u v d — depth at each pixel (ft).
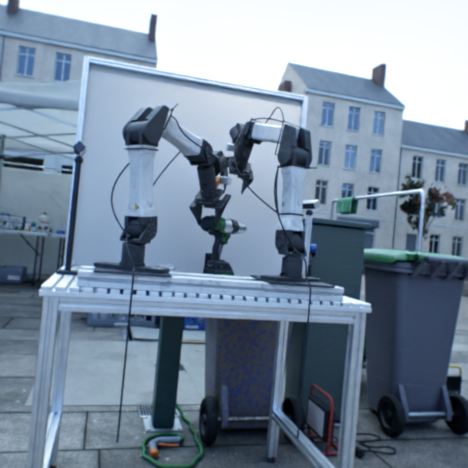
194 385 9.378
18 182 23.924
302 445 5.433
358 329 4.621
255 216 6.517
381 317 8.371
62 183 24.516
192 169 6.284
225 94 6.402
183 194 6.253
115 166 6.022
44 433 3.840
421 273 7.823
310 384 7.838
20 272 21.452
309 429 7.383
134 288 4.034
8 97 14.655
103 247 5.985
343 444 4.566
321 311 4.487
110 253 6.008
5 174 23.763
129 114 6.067
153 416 7.196
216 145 6.370
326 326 7.915
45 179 24.283
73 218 4.796
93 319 14.042
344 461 4.553
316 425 7.013
